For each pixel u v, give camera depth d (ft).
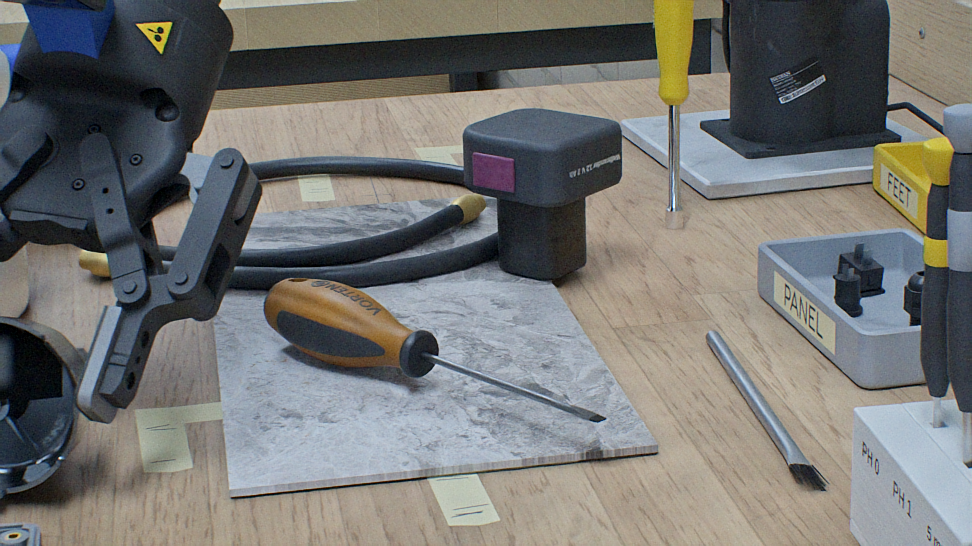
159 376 2.505
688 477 2.141
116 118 2.222
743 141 3.409
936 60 3.828
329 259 2.875
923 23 3.879
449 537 2.016
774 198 3.212
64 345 2.136
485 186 2.735
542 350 2.510
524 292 2.741
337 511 2.088
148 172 2.179
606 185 2.763
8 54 3.474
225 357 2.526
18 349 2.121
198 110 2.253
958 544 1.662
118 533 2.054
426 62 5.417
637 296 2.749
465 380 2.415
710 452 2.206
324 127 3.817
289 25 5.233
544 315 2.642
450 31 5.320
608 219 3.128
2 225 2.277
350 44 5.361
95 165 2.164
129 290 2.102
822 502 2.067
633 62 7.069
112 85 2.200
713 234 3.027
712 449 2.214
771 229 3.042
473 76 10.046
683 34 2.944
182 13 2.227
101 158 2.166
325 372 2.460
